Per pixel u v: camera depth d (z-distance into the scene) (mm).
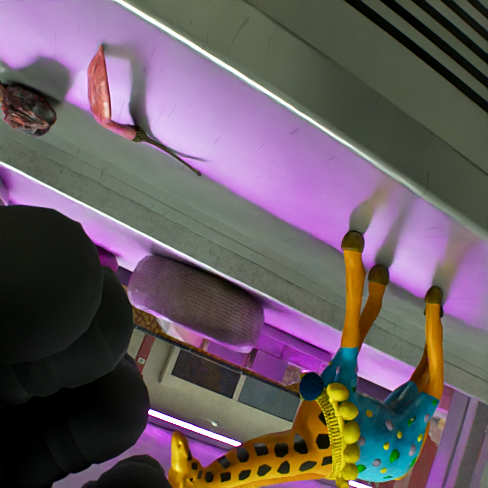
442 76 558
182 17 172
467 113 569
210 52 176
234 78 183
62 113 300
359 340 283
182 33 173
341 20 509
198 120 231
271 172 255
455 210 215
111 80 227
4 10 201
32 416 51
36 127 278
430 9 558
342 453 272
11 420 51
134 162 336
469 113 570
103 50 202
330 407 275
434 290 316
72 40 204
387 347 453
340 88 196
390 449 293
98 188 365
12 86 275
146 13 168
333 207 265
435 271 293
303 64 190
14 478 51
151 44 183
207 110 217
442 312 353
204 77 191
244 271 404
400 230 256
